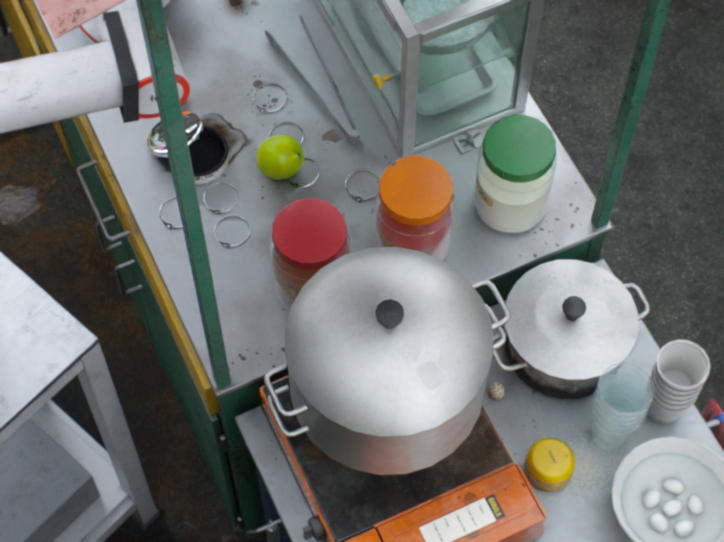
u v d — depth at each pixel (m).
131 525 2.928
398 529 2.060
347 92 2.418
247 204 2.324
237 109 2.404
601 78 3.468
